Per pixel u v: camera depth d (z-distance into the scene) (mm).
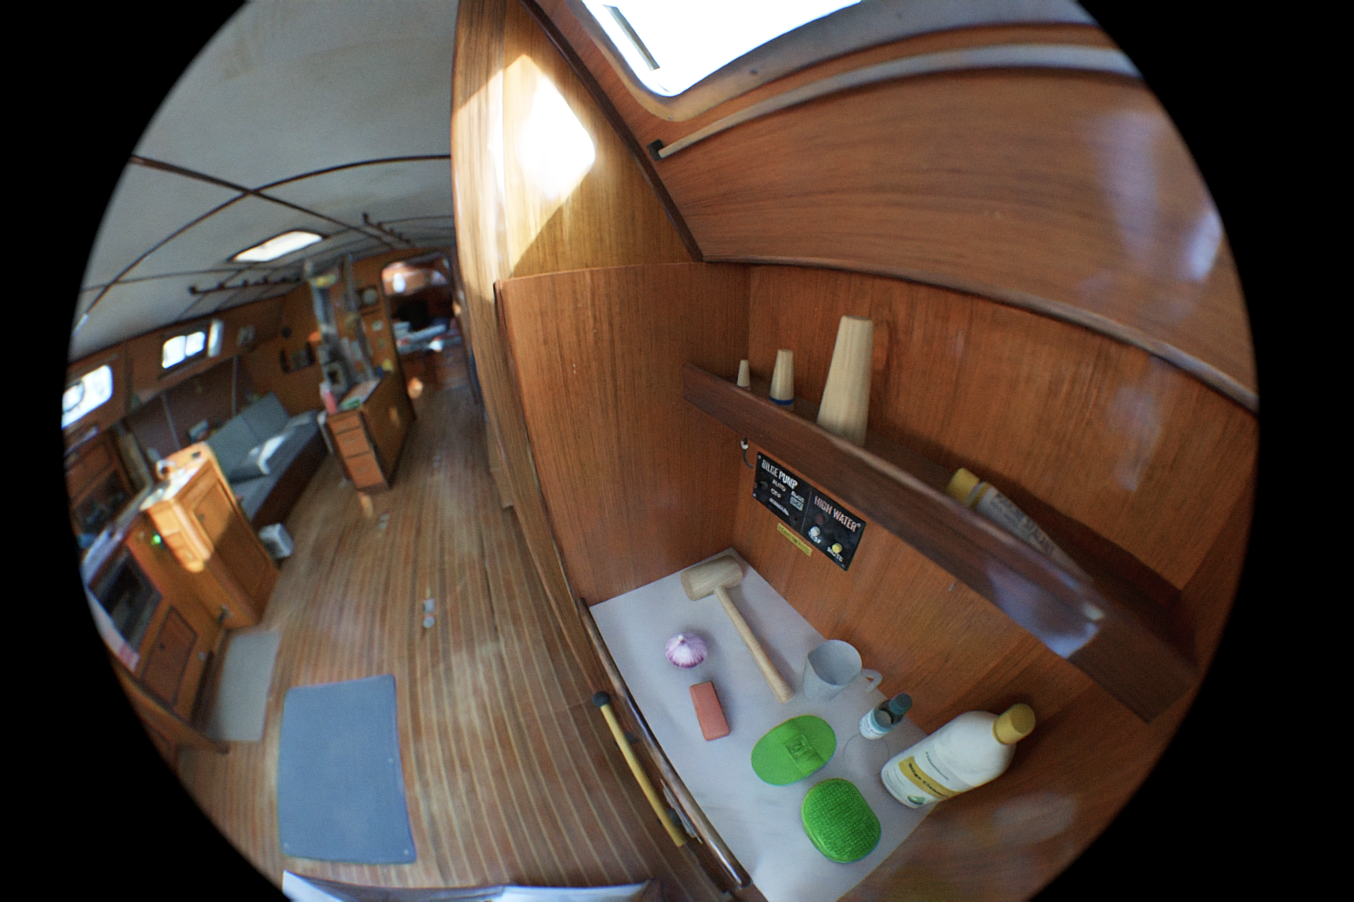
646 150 333
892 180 166
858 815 219
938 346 262
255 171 391
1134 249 55
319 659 1015
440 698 1030
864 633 408
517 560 1787
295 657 969
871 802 238
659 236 399
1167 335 54
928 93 100
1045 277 117
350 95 325
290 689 806
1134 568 101
